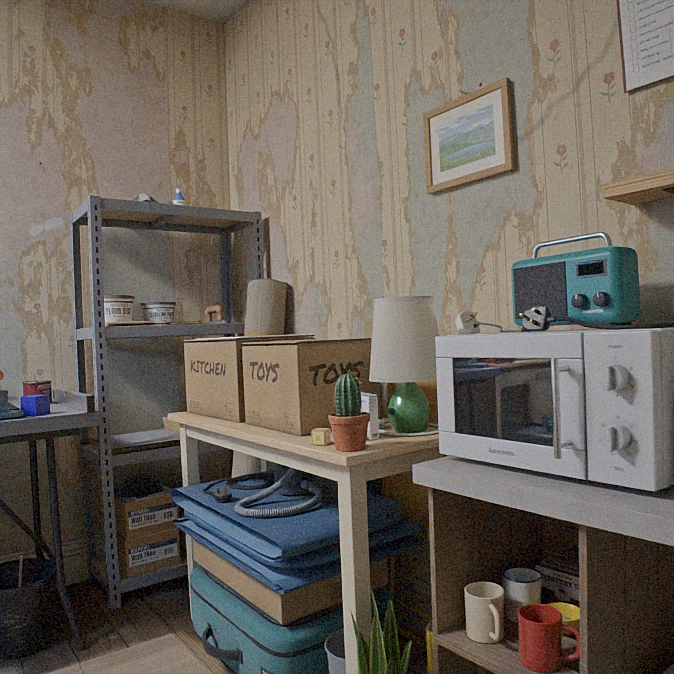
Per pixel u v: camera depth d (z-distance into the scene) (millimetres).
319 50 2163
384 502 1632
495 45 1520
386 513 1556
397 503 1621
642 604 1018
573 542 1337
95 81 2414
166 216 2366
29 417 1700
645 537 798
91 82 2404
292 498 1712
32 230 2260
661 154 1191
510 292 1519
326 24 2121
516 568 1278
